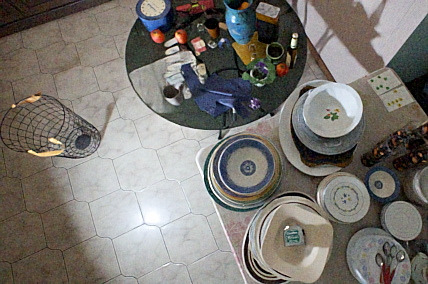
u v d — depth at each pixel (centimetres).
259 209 93.7
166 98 106.1
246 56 124.6
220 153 94.4
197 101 116.7
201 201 171.8
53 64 201.1
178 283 156.8
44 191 171.7
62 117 187.9
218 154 94.2
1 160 177.4
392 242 87.9
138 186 173.9
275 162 90.4
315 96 97.7
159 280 157.1
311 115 98.1
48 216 166.9
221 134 186.4
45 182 173.5
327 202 89.5
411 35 110.8
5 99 191.3
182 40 122.7
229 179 86.9
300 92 107.4
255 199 93.2
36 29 210.8
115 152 180.7
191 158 180.5
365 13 129.9
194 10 130.0
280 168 96.4
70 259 159.6
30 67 199.9
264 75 114.1
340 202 90.7
